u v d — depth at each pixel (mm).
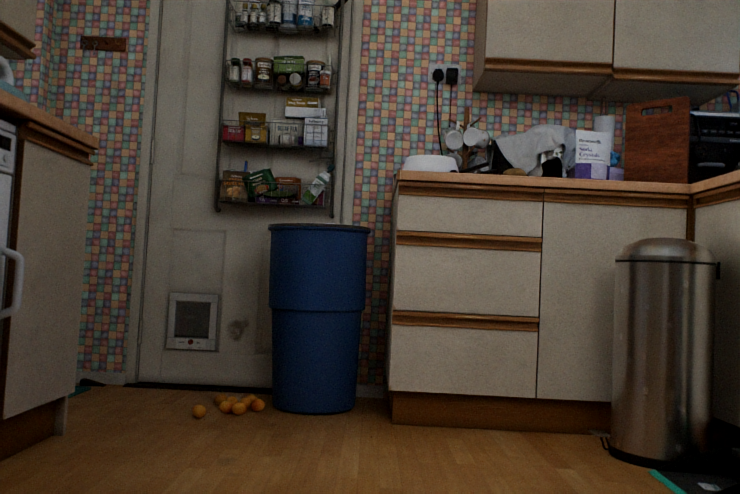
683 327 1992
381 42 3016
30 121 1692
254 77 2933
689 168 2634
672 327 1996
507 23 2694
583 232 2392
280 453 1946
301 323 2491
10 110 1603
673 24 2692
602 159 2620
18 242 1679
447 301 2380
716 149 2637
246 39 3018
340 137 2995
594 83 2794
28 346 1755
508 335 2374
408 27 3019
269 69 2918
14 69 2921
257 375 2944
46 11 2933
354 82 2992
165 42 3018
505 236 2384
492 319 2368
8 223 1674
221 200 2853
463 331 2375
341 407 2530
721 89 2741
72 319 2005
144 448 1930
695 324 1997
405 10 3023
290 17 2916
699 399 1992
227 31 2955
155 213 2980
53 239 1861
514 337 2374
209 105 3007
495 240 2400
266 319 2960
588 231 2392
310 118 2860
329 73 2881
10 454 1783
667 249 2022
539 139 2740
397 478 1760
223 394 2581
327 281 2484
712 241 2243
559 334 2374
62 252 1918
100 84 3008
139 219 2963
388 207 2979
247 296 2962
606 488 1770
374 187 2983
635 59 2686
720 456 1951
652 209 2395
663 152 2505
